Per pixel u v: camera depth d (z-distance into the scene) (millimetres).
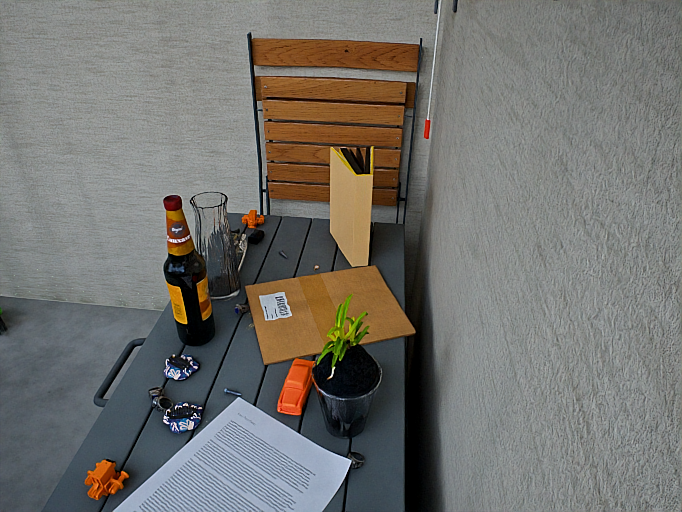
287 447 706
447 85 1023
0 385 1478
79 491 642
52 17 1267
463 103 782
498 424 434
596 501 238
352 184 994
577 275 285
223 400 775
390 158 1326
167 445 705
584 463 255
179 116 1381
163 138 1422
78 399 1443
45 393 1458
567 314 296
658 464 189
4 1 1255
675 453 179
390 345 885
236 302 979
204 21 1237
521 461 361
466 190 698
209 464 680
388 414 758
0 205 1612
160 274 1698
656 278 202
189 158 1448
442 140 1049
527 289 380
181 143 1425
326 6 1190
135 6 1233
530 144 398
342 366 647
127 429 726
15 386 1477
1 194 1587
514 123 454
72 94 1377
